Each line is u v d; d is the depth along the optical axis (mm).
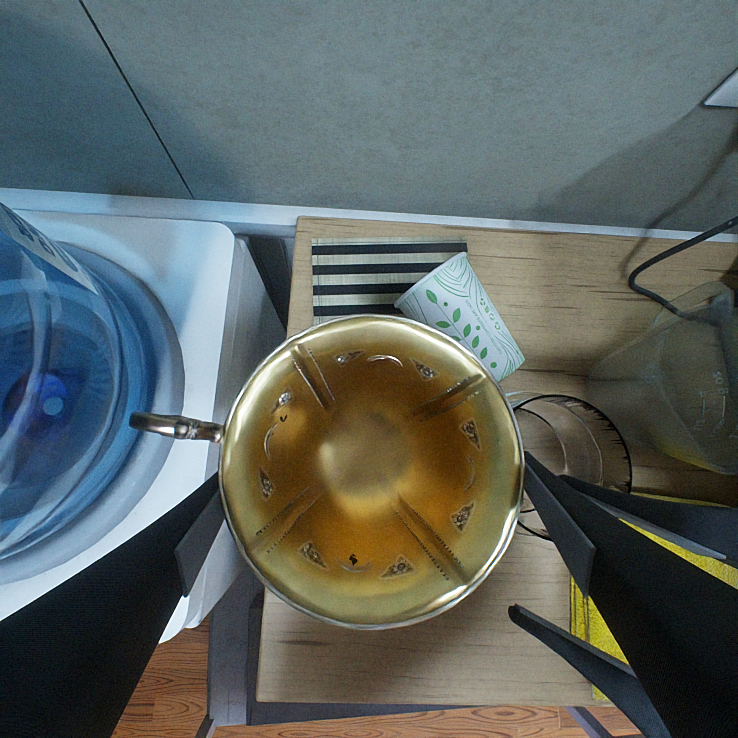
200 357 312
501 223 459
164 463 291
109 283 308
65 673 62
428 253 414
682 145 344
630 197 414
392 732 1070
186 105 323
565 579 348
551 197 419
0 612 265
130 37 271
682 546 130
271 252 547
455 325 331
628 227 466
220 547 338
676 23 249
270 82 300
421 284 328
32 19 262
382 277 405
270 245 528
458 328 332
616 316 411
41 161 395
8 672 62
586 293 416
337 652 326
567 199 421
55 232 332
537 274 418
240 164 388
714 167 368
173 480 289
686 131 330
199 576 290
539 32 258
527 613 124
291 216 448
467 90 300
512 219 460
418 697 321
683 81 287
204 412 303
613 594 80
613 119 321
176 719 1053
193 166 394
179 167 396
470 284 333
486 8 245
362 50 274
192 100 319
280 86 303
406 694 321
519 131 336
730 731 54
